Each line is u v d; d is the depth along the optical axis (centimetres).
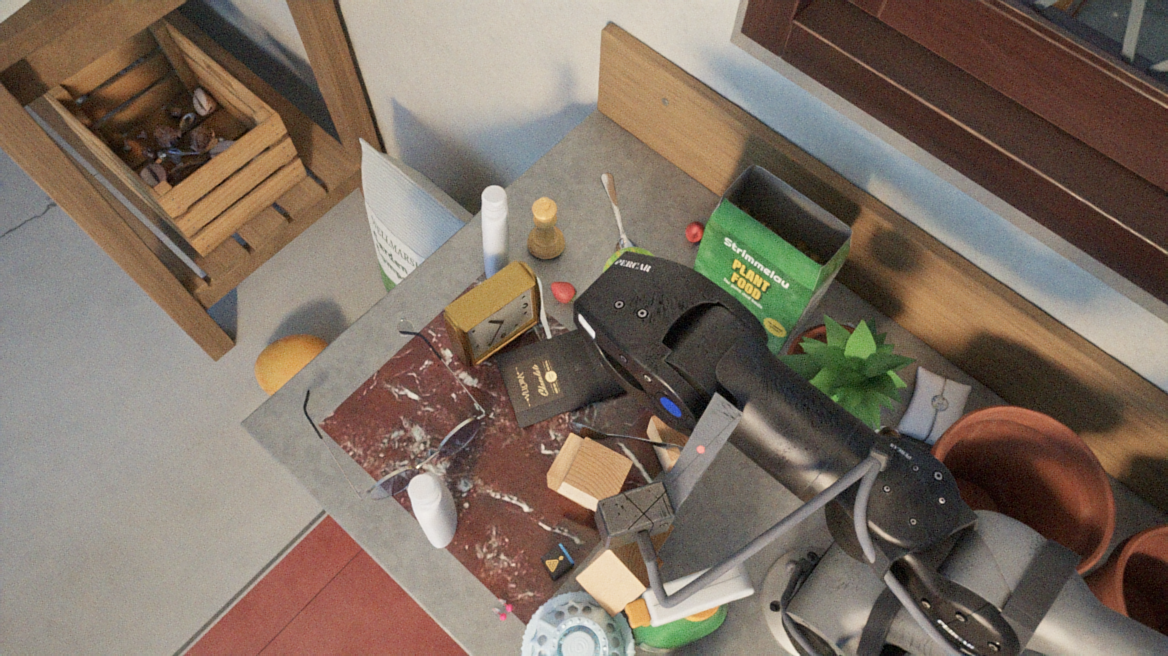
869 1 74.7
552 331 88.9
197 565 154.7
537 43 105.1
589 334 57.7
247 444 165.0
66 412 166.9
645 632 67.6
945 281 80.6
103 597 151.9
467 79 125.7
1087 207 67.9
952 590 47.6
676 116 92.1
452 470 82.1
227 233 157.6
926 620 49.5
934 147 74.5
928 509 48.4
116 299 178.1
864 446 50.6
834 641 63.3
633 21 88.9
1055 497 74.2
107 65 155.3
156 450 164.0
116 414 167.0
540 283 90.9
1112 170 69.1
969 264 78.8
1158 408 73.1
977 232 76.0
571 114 111.6
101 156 156.4
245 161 149.3
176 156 165.9
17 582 152.7
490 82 121.2
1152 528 69.8
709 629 67.7
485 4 107.1
